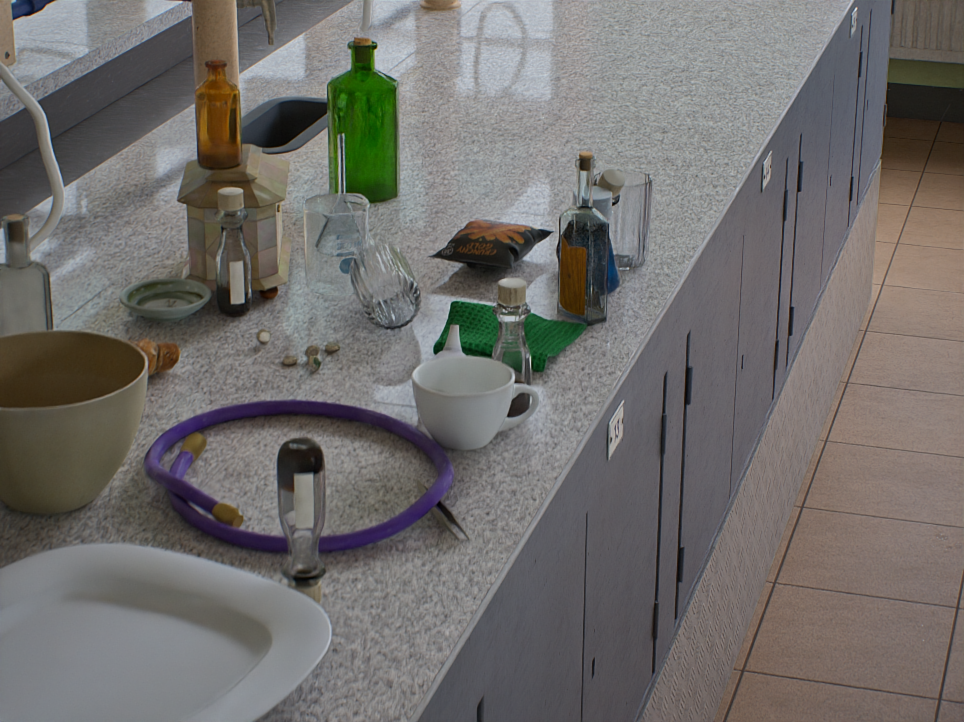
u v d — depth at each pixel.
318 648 1.630
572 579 2.181
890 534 3.831
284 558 1.824
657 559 2.654
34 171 3.145
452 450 2.025
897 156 5.928
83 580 1.745
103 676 1.624
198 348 2.254
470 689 1.736
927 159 5.904
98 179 2.781
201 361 2.221
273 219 2.371
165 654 1.655
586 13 3.636
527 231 2.500
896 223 5.403
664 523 2.657
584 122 3.034
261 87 3.193
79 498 1.887
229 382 2.171
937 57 6.064
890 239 5.291
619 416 2.177
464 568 1.809
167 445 2.011
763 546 3.588
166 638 1.677
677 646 2.855
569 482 2.001
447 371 2.065
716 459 2.997
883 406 4.352
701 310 2.743
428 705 1.621
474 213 2.664
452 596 1.765
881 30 4.497
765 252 3.231
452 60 3.344
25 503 1.876
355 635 1.705
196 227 2.362
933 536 3.825
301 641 1.643
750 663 3.416
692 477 2.820
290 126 3.132
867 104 4.396
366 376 2.187
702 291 2.584
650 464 2.522
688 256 2.524
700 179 2.796
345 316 2.340
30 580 1.733
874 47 4.400
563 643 2.174
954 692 3.338
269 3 2.913
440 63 3.327
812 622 3.539
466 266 2.488
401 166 2.839
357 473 1.978
